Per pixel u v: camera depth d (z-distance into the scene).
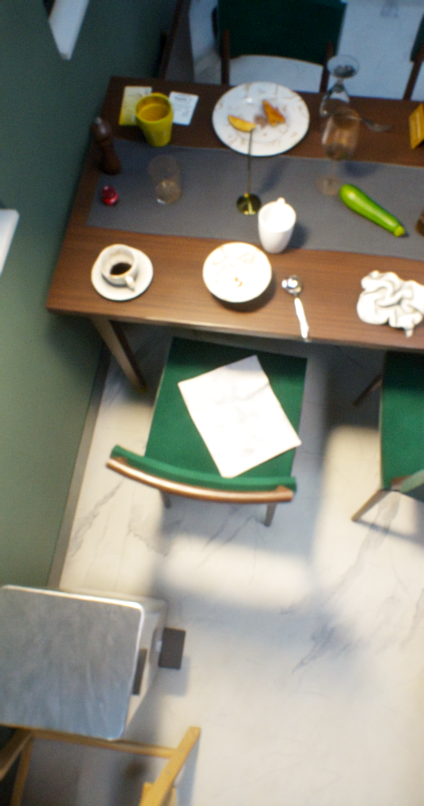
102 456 1.885
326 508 1.809
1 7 1.025
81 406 1.756
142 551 1.769
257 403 1.440
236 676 1.635
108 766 1.559
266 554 1.760
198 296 1.247
